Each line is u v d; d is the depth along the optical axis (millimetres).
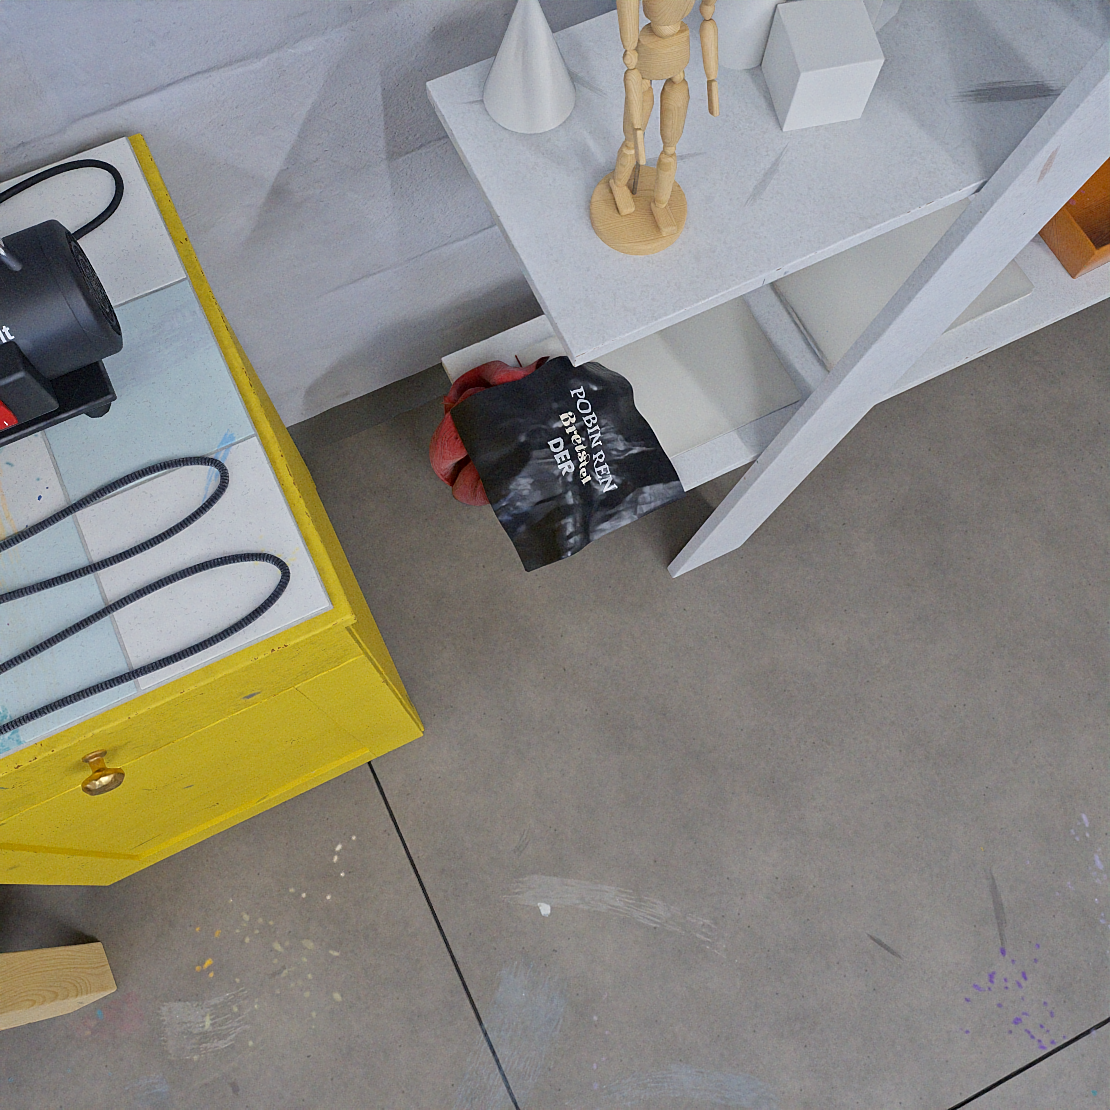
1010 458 1744
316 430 1671
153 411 881
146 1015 1482
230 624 829
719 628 1654
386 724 1333
